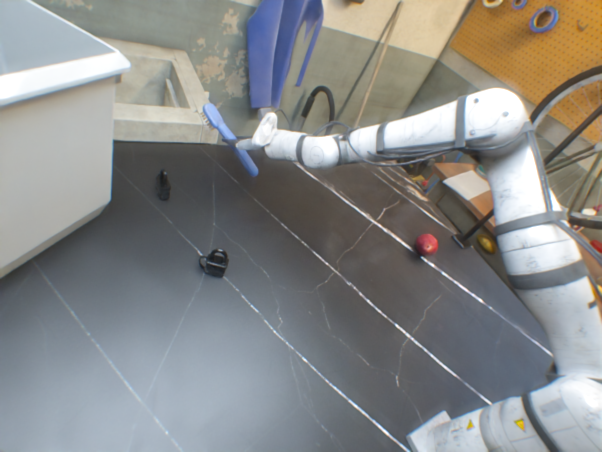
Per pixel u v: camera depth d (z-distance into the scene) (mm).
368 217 1049
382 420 613
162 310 613
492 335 874
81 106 483
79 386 487
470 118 466
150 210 765
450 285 958
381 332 754
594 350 413
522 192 463
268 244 821
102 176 620
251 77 1544
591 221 1229
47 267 592
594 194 1450
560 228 407
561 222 408
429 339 789
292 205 958
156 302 620
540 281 416
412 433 599
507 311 967
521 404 438
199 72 1505
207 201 850
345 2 1538
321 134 2152
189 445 485
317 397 602
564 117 1504
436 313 858
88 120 510
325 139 662
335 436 565
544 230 419
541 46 1554
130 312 590
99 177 613
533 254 422
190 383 545
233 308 667
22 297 542
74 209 601
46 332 520
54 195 536
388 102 2183
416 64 2025
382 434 595
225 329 631
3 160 419
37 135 443
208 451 488
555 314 424
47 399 462
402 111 2312
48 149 473
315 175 1109
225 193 894
